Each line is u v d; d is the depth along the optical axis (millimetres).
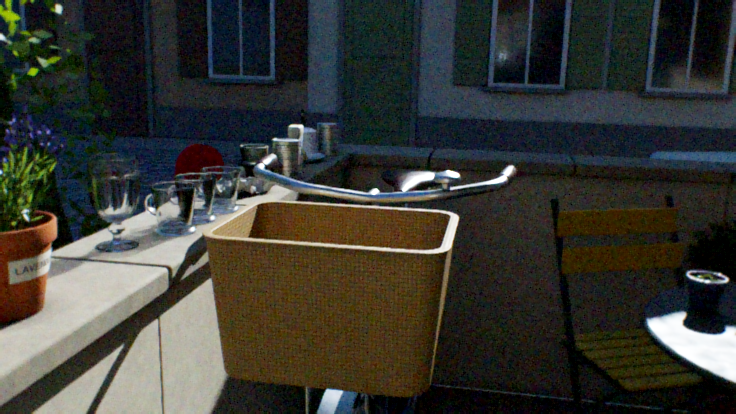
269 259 1003
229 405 1620
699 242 2410
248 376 1066
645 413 2630
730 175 2426
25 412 894
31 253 944
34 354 867
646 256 2160
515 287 2675
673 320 1586
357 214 1234
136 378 1176
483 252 2669
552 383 2728
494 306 2706
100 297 1058
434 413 2594
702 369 1345
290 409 2143
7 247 911
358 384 1034
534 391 2748
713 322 1579
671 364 1984
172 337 1302
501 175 1416
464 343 2760
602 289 2615
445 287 1126
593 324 2649
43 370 885
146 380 1212
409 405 2005
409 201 1341
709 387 2447
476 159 2577
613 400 2697
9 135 971
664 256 2175
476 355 2761
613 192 2534
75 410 1005
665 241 2537
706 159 3049
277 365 1051
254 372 1062
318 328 1020
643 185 2510
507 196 2608
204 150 3945
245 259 1010
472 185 1344
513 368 2744
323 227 1249
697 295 1639
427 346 1012
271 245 996
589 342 2125
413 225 1219
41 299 989
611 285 2606
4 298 938
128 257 1263
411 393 1027
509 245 2645
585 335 2178
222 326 1057
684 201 2495
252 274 1015
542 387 2739
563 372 2710
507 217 2624
